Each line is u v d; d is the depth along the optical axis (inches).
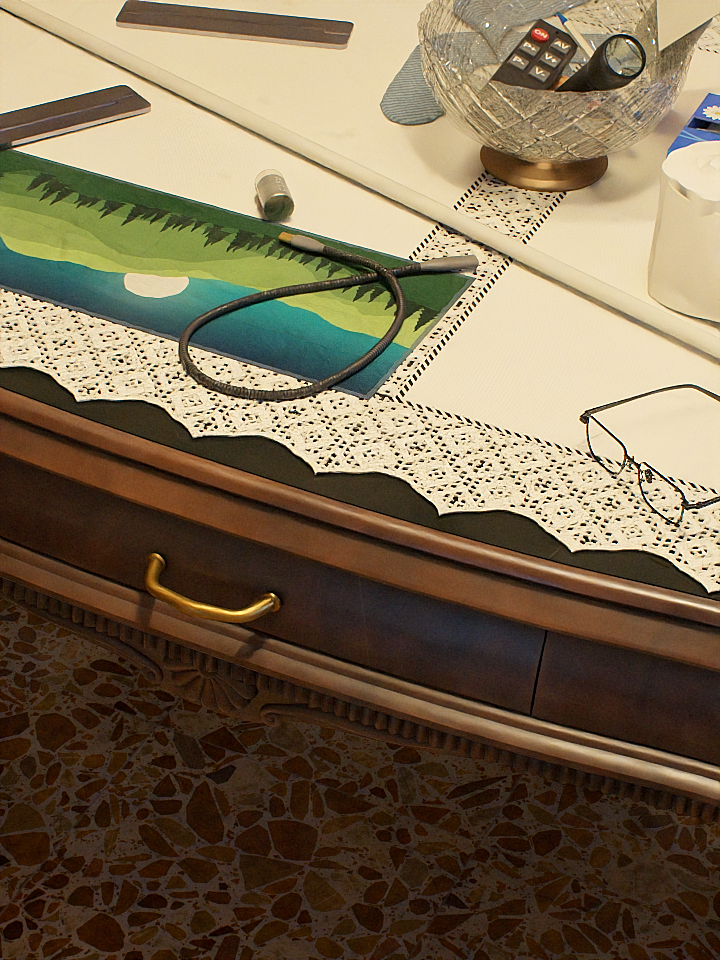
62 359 68.73
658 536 62.74
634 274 74.04
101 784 98.82
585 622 61.20
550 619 61.36
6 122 80.25
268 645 65.28
